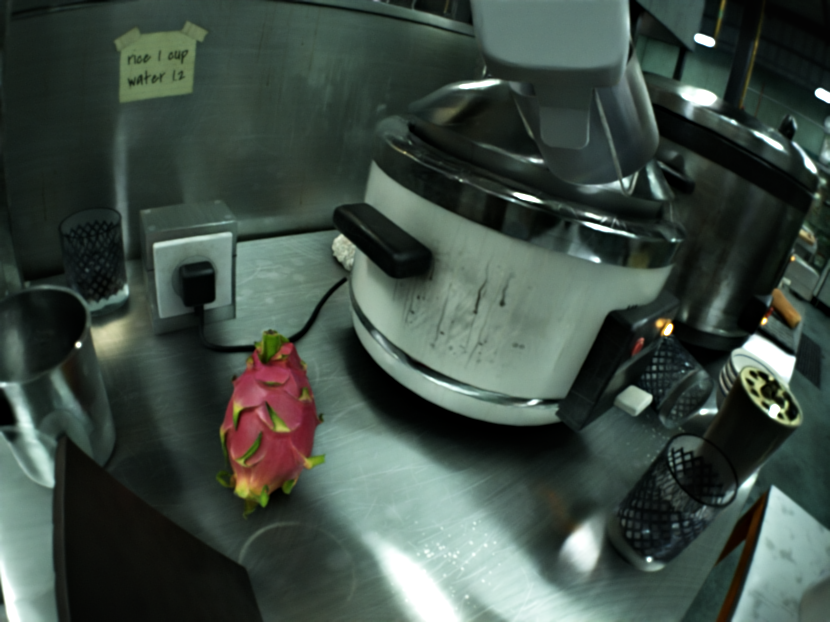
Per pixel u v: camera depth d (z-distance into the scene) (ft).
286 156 2.071
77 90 1.269
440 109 1.199
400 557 1.003
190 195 1.864
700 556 1.078
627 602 0.943
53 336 0.990
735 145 1.623
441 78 2.343
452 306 1.181
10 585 0.552
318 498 1.101
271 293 1.826
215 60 1.592
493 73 0.334
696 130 1.717
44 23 1.008
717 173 1.723
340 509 1.088
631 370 1.291
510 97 1.143
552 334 1.149
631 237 1.010
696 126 1.713
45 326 0.964
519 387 1.242
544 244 1.024
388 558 0.994
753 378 1.119
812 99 12.901
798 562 1.219
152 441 1.090
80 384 0.823
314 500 1.093
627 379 1.321
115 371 1.251
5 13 0.765
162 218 1.340
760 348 2.455
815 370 8.465
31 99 1.142
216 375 1.375
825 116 12.590
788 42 12.975
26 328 0.918
